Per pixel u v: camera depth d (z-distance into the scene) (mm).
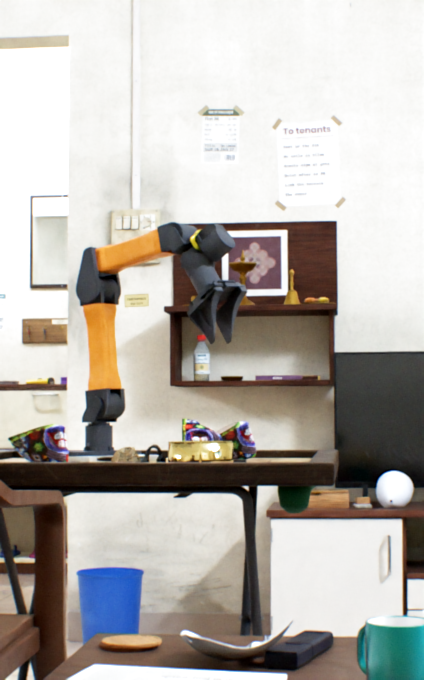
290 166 4265
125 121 4336
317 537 3786
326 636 1834
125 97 4342
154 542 4239
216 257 2696
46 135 6480
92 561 4258
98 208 4328
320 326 4222
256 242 4250
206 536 4221
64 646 2118
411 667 1482
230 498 4220
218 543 4216
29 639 2035
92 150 4343
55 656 2112
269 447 4217
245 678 1614
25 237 6460
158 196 4308
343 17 4276
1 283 6459
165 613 4215
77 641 4233
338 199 4240
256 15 4309
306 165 4259
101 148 4340
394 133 4234
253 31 4307
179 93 4322
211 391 4249
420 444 3954
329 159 4252
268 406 4225
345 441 3980
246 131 4289
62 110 6479
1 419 6055
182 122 4315
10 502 1758
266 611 4185
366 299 4211
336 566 3774
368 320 4206
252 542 2474
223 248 2682
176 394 4261
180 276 4271
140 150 4325
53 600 2111
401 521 3762
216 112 4303
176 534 4233
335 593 3770
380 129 4240
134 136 4317
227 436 2767
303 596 3780
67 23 4380
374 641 1498
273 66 4292
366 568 3764
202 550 4220
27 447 2515
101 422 2849
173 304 4269
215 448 2379
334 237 4223
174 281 4272
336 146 4252
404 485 3816
